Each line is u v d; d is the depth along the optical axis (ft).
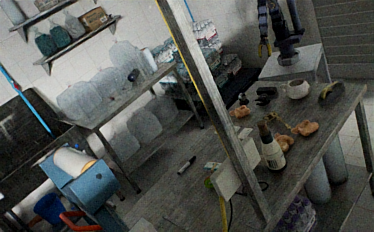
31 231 9.522
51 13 9.952
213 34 12.571
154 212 4.986
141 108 12.435
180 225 4.473
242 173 3.582
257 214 3.968
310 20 9.939
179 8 2.735
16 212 9.891
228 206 4.459
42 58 9.696
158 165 10.833
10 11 8.746
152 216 4.931
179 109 11.920
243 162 3.517
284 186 4.336
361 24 9.041
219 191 3.548
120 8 11.427
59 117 9.450
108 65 11.357
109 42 11.291
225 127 3.268
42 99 9.463
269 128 5.509
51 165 3.748
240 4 11.542
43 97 10.052
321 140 4.755
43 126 10.072
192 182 5.192
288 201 4.181
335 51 10.076
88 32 10.153
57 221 9.247
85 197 3.097
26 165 8.049
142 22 12.065
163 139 10.616
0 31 9.119
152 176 10.460
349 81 10.224
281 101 6.028
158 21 12.523
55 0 9.345
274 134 5.322
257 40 12.050
